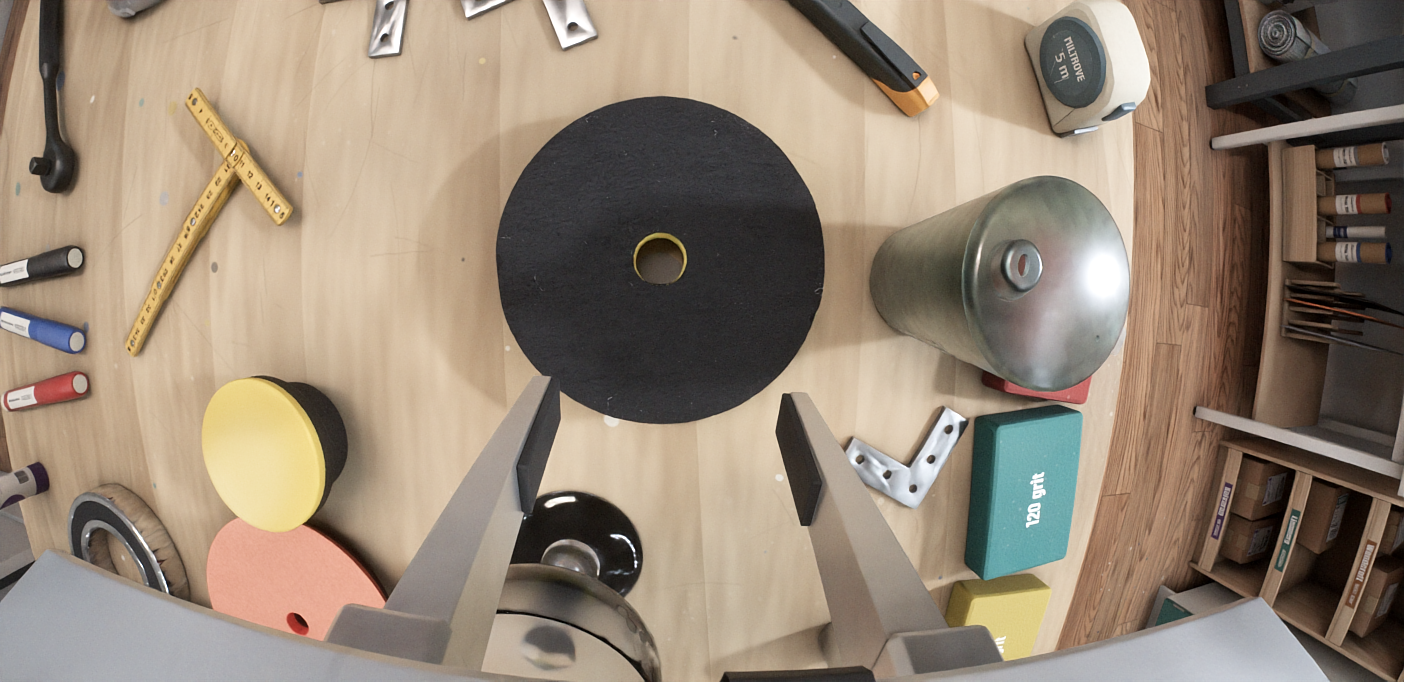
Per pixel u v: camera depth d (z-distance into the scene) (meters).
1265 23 0.944
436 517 0.277
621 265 0.239
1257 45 0.991
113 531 0.229
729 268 0.244
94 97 0.209
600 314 0.241
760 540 0.297
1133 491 1.342
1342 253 0.861
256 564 0.248
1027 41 0.268
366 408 0.265
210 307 0.245
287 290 0.250
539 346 0.240
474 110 0.250
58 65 0.191
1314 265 0.997
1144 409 1.306
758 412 0.287
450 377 0.268
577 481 0.282
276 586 0.251
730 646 0.306
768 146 0.239
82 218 0.221
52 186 0.197
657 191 0.236
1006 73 0.275
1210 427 1.357
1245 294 1.311
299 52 0.231
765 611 0.305
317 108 0.238
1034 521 0.289
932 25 0.267
